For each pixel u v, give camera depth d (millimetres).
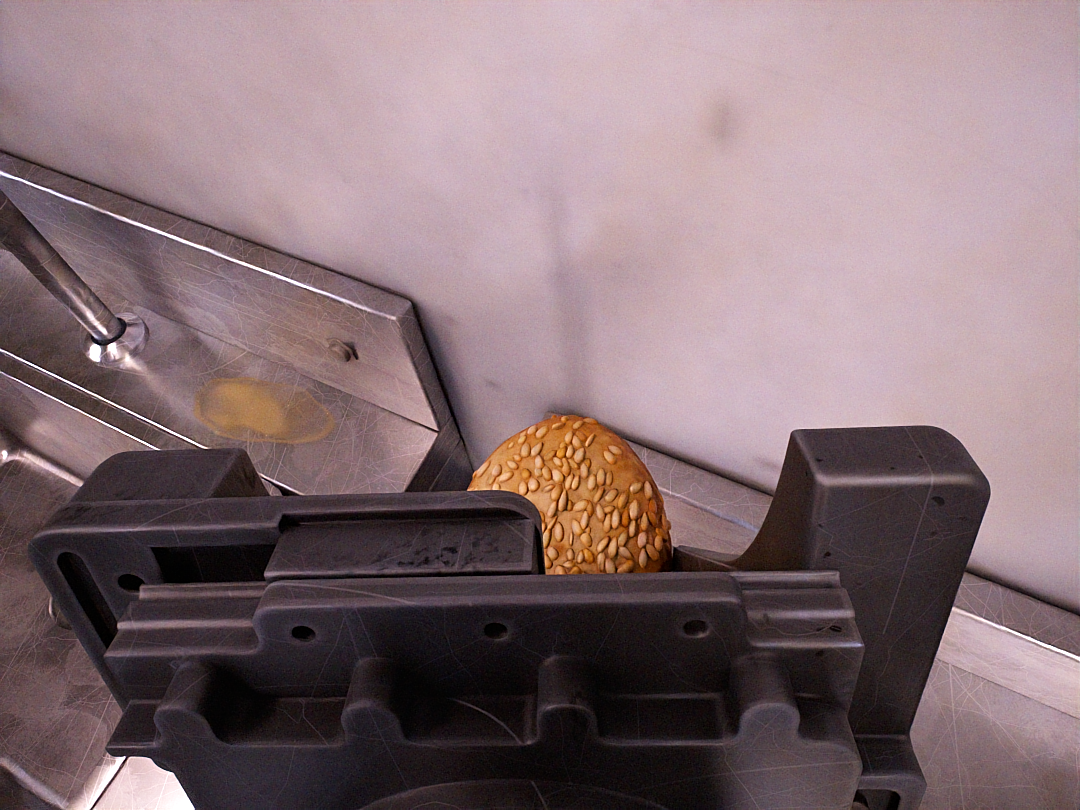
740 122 205
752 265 246
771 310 259
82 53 333
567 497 193
